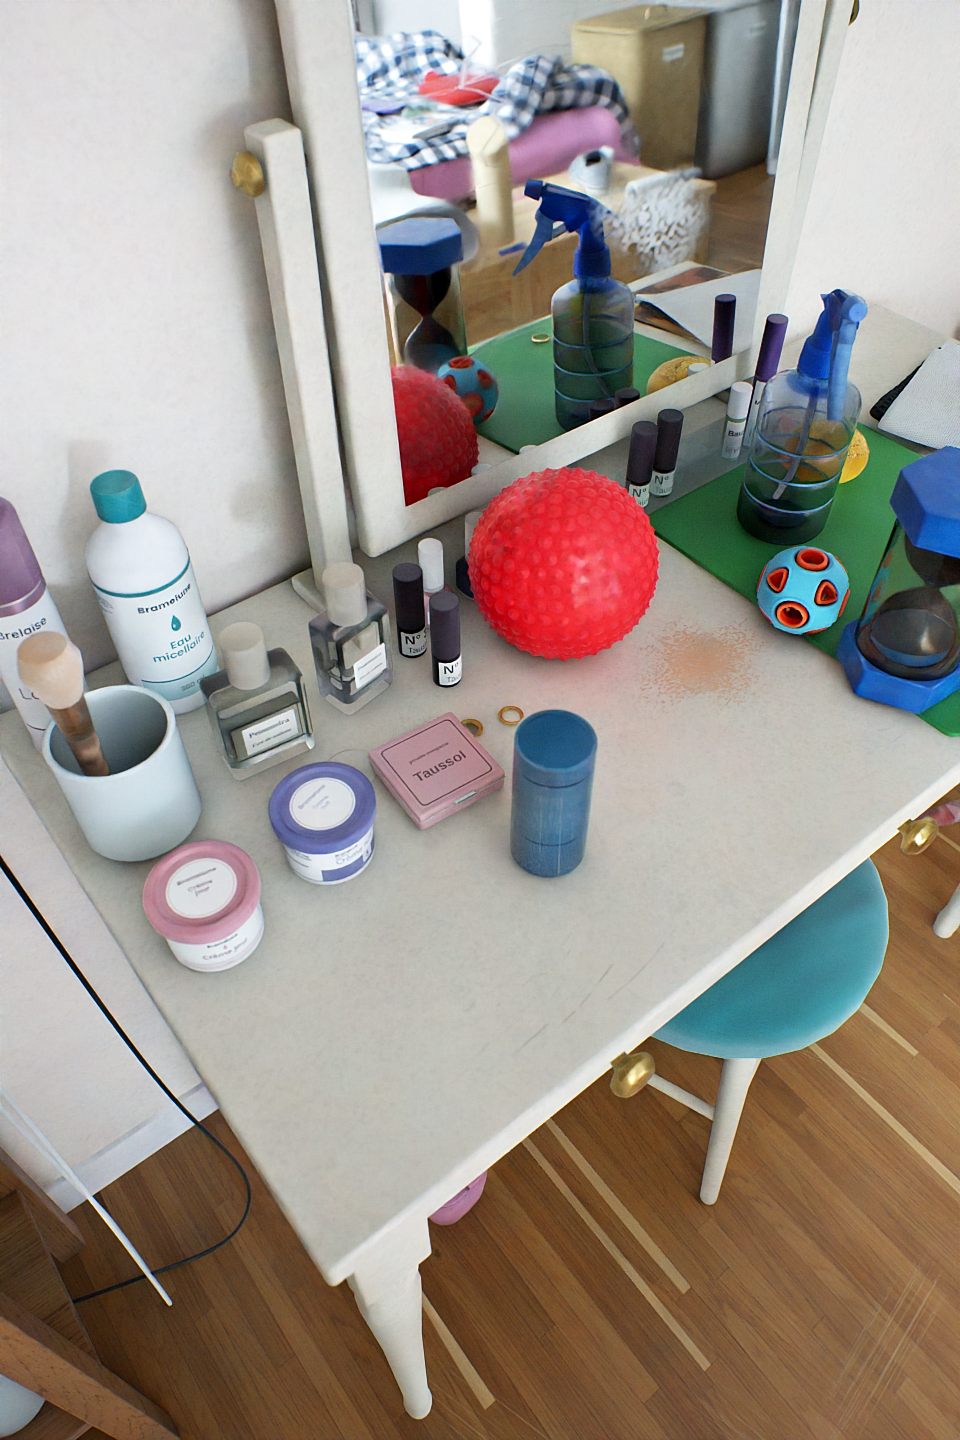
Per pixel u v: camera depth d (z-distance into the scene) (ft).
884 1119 4.215
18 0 1.644
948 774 2.273
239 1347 3.677
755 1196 4.017
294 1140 1.743
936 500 2.040
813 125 2.646
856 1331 3.709
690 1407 3.557
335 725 2.367
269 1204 3.998
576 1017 1.890
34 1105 3.470
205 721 2.375
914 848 2.435
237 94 1.940
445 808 2.161
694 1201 4.005
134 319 2.073
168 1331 3.711
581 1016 1.891
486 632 2.573
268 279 2.017
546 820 1.936
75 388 2.081
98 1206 3.192
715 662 2.499
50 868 2.849
